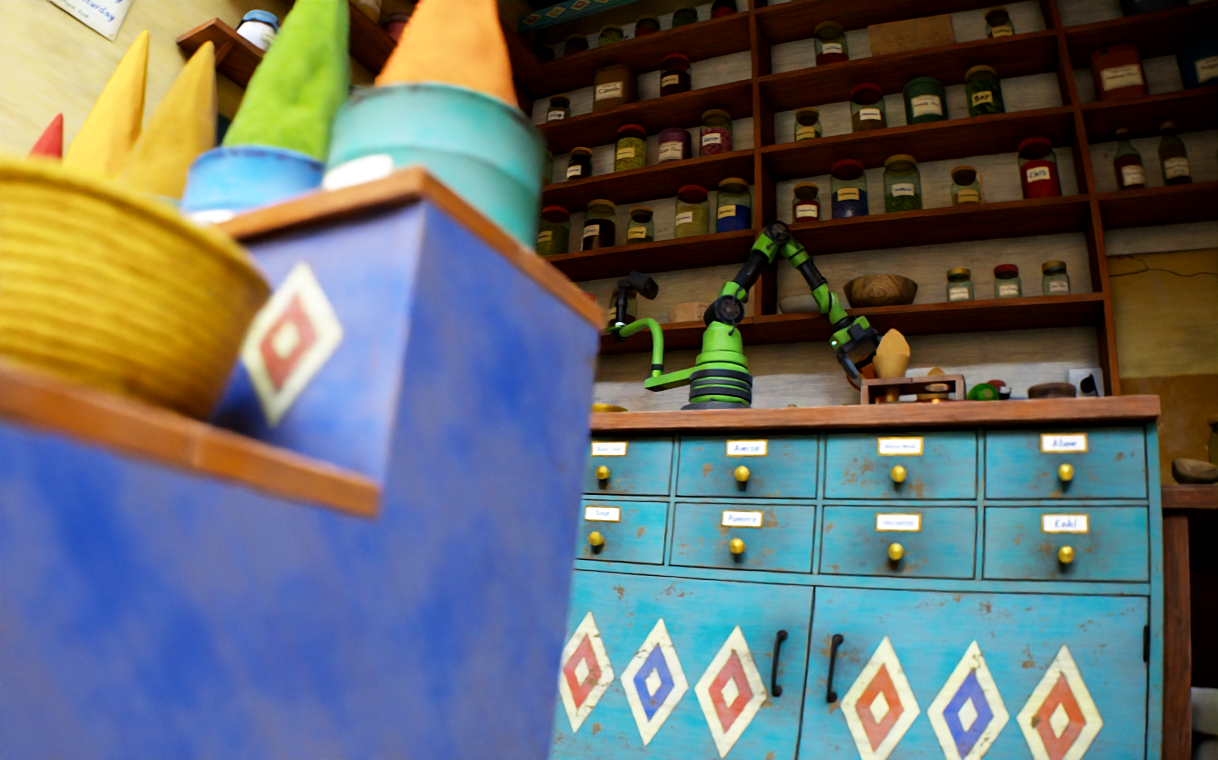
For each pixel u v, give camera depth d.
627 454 1.723
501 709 0.588
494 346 0.593
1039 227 1.722
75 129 1.512
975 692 1.189
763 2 2.363
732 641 1.481
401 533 0.504
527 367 0.628
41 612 0.317
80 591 0.333
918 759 1.216
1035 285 1.740
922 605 1.289
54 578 0.323
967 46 1.817
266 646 0.414
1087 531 1.141
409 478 0.512
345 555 0.464
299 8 0.899
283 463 0.429
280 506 0.427
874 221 1.888
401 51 0.714
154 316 0.408
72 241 0.384
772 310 2.120
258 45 1.749
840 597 1.383
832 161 2.091
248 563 0.408
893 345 1.643
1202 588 1.364
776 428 1.533
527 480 0.623
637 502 1.680
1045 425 1.241
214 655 0.388
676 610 1.567
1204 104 1.463
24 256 0.379
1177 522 1.094
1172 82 1.603
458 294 0.560
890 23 1.978
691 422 1.620
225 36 1.659
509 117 0.660
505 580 0.595
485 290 0.586
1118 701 1.043
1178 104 1.485
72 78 1.502
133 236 0.397
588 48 2.813
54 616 0.322
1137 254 1.597
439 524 0.535
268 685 0.414
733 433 1.619
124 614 0.349
